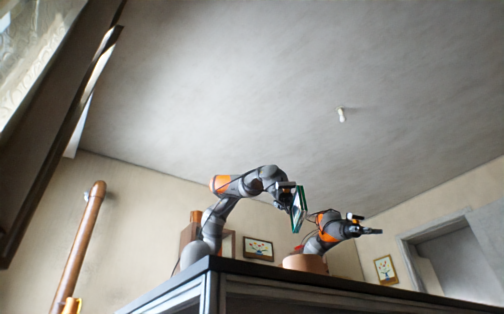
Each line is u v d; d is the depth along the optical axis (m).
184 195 3.545
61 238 2.592
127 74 2.398
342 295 0.721
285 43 2.229
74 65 0.976
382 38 2.224
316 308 0.921
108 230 2.846
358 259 4.710
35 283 2.328
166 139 3.062
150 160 3.342
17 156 0.699
